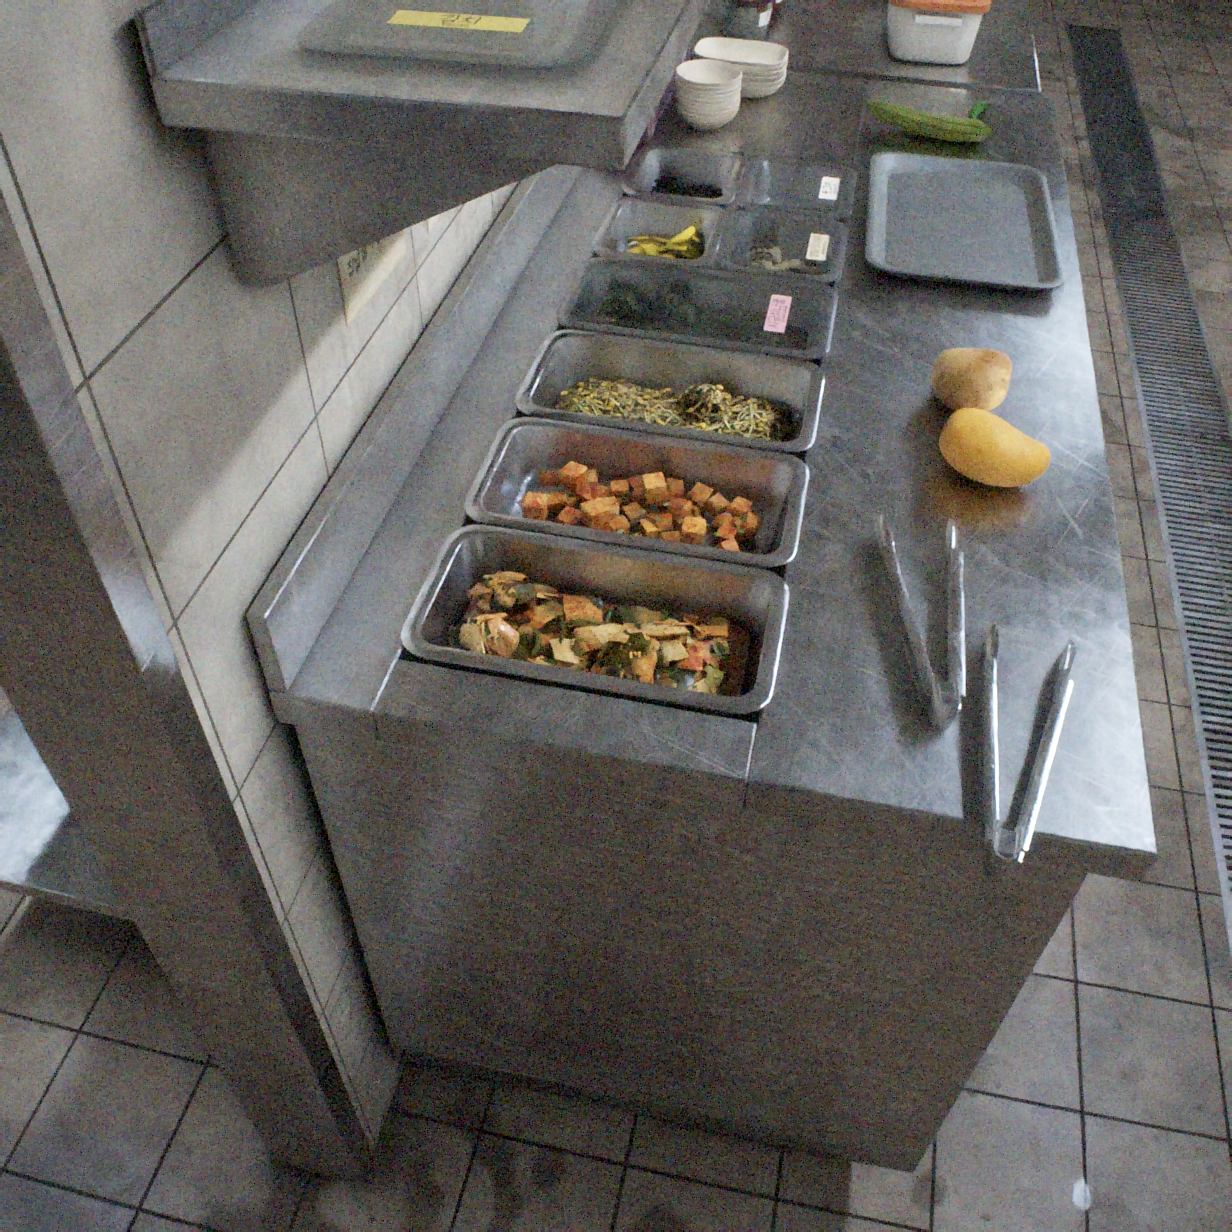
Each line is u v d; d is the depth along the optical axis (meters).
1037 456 1.117
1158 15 4.800
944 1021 1.092
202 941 1.035
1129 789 0.890
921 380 1.283
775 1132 1.365
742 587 1.057
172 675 0.797
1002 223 1.551
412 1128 1.525
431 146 0.635
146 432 0.722
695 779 0.904
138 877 0.971
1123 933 1.743
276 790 1.012
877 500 1.134
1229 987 1.680
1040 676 0.973
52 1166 1.477
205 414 0.789
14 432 0.618
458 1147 1.509
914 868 0.928
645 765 0.905
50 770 0.874
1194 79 4.274
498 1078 1.431
